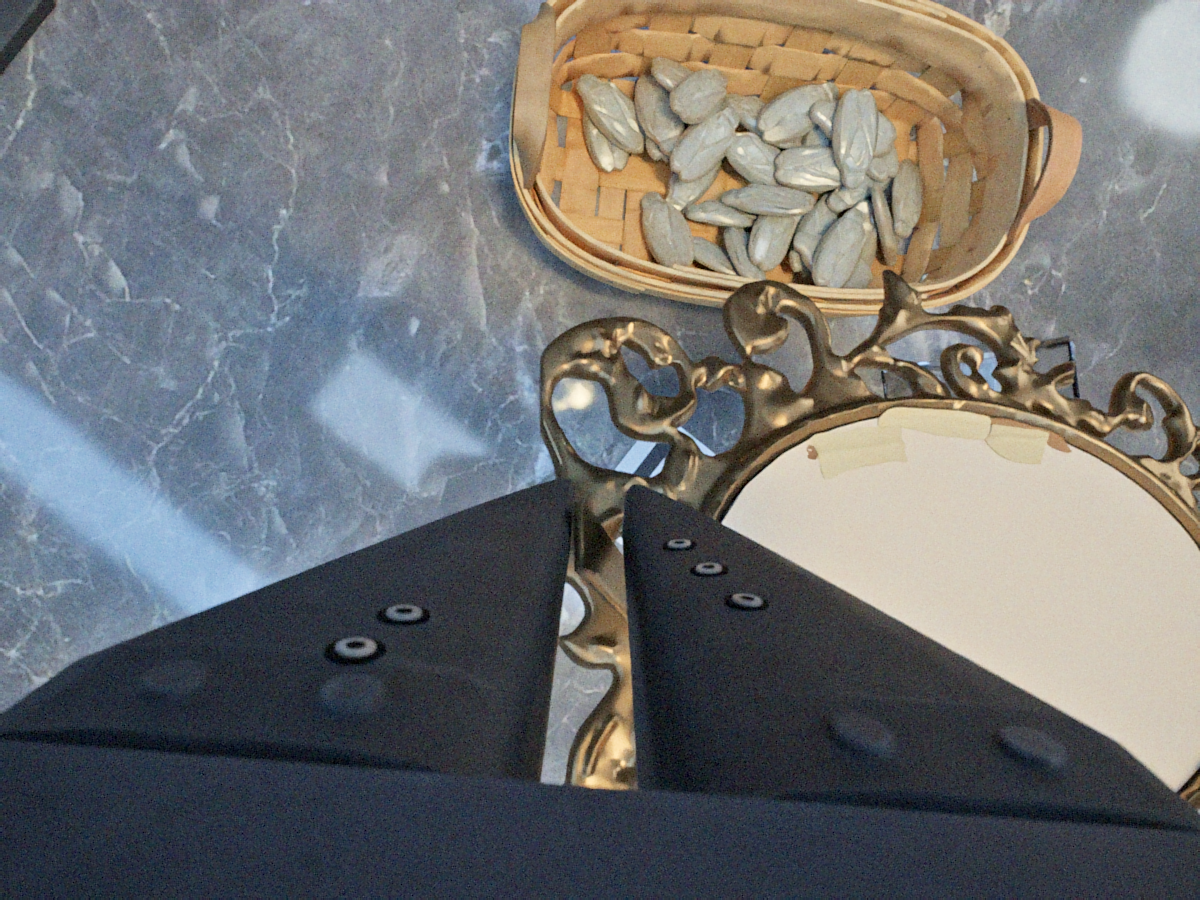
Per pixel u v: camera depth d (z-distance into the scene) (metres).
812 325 0.227
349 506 0.464
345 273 0.451
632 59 0.440
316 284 0.450
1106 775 0.053
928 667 0.068
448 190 0.453
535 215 0.371
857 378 0.220
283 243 0.446
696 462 0.205
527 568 0.091
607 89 0.436
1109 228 0.497
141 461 0.449
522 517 0.112
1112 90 0.489
